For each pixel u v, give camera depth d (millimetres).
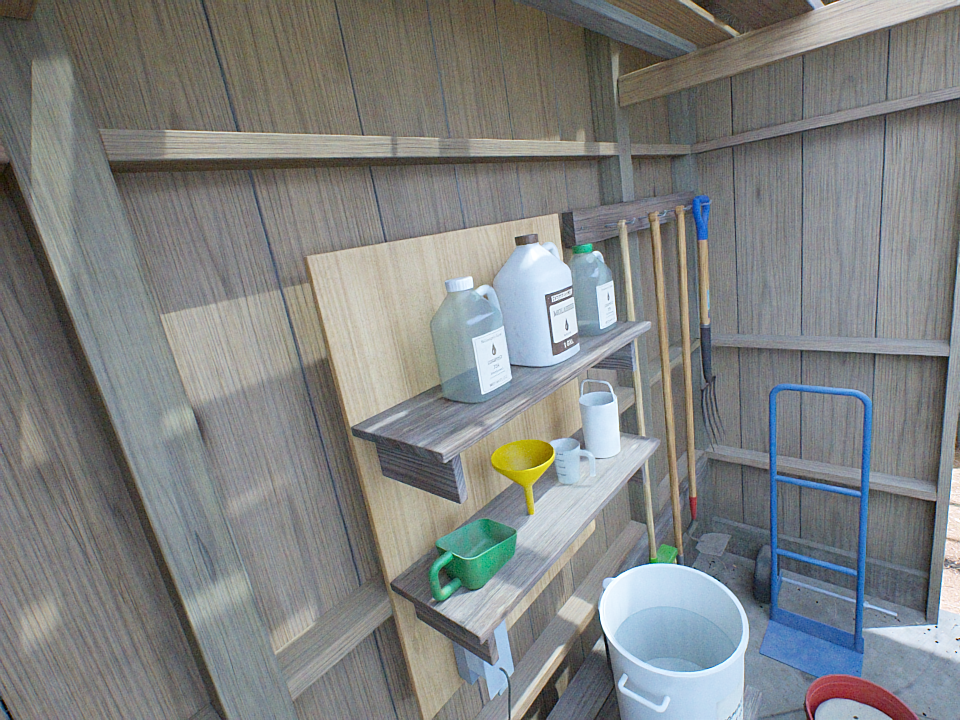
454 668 1090
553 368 989
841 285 1967
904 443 1987
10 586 613
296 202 870
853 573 1871
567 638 1517
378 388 895
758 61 1317
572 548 1462
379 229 1008
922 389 1897
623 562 1769
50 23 552
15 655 619
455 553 949
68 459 649
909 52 1651
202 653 707
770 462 1951
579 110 1571
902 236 1802
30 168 545
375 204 997
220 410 791
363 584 1016
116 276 609
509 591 864
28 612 627
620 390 1830
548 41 1424
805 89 1857
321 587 946
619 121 1597
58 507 644
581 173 1599
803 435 2227
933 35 1604
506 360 895
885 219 1819
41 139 551
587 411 1237
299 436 897
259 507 847
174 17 716
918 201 1746
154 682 739
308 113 879
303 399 899
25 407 615
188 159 663
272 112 831
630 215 1600
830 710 1583
